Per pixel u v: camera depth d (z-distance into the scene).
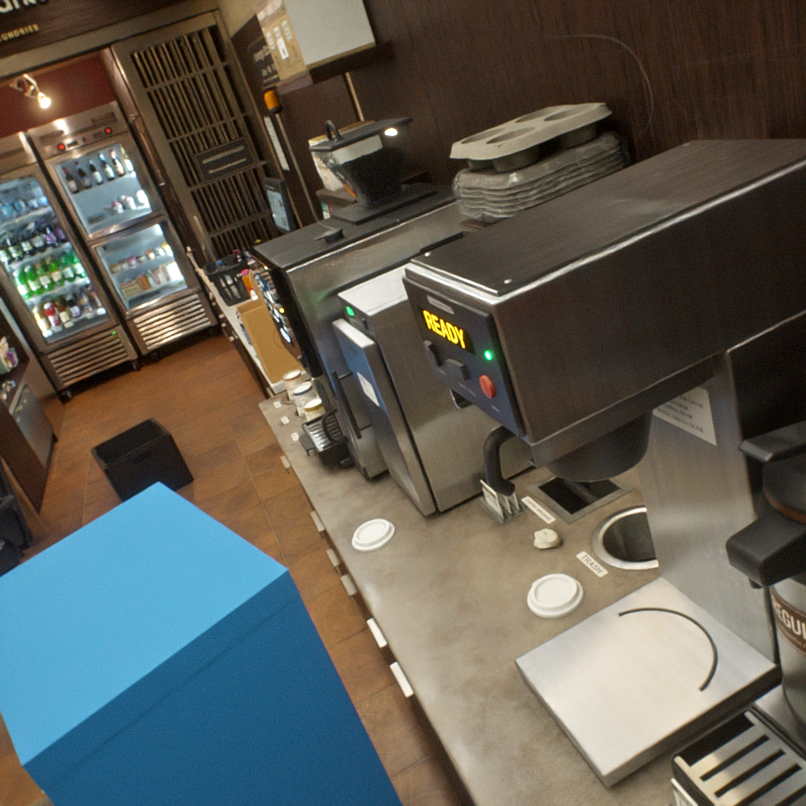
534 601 1.247
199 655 1.281
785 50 0.854
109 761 1.212
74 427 5.871
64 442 5.626
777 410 0.837
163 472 4.194
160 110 3.875
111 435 5.437
